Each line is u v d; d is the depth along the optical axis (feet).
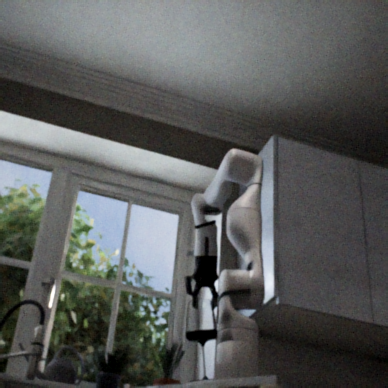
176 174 9.826
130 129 9.467
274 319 8.046
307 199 8.421
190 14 8.303
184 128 9.805
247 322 4.672
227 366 4.495
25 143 9.431
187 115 9.816
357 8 8.036
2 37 8.873
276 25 8.356
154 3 8.194
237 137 10.053
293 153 8.760
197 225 6.729
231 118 9.898
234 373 4.441
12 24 8.660
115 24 8.533
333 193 8.638
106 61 9.122
